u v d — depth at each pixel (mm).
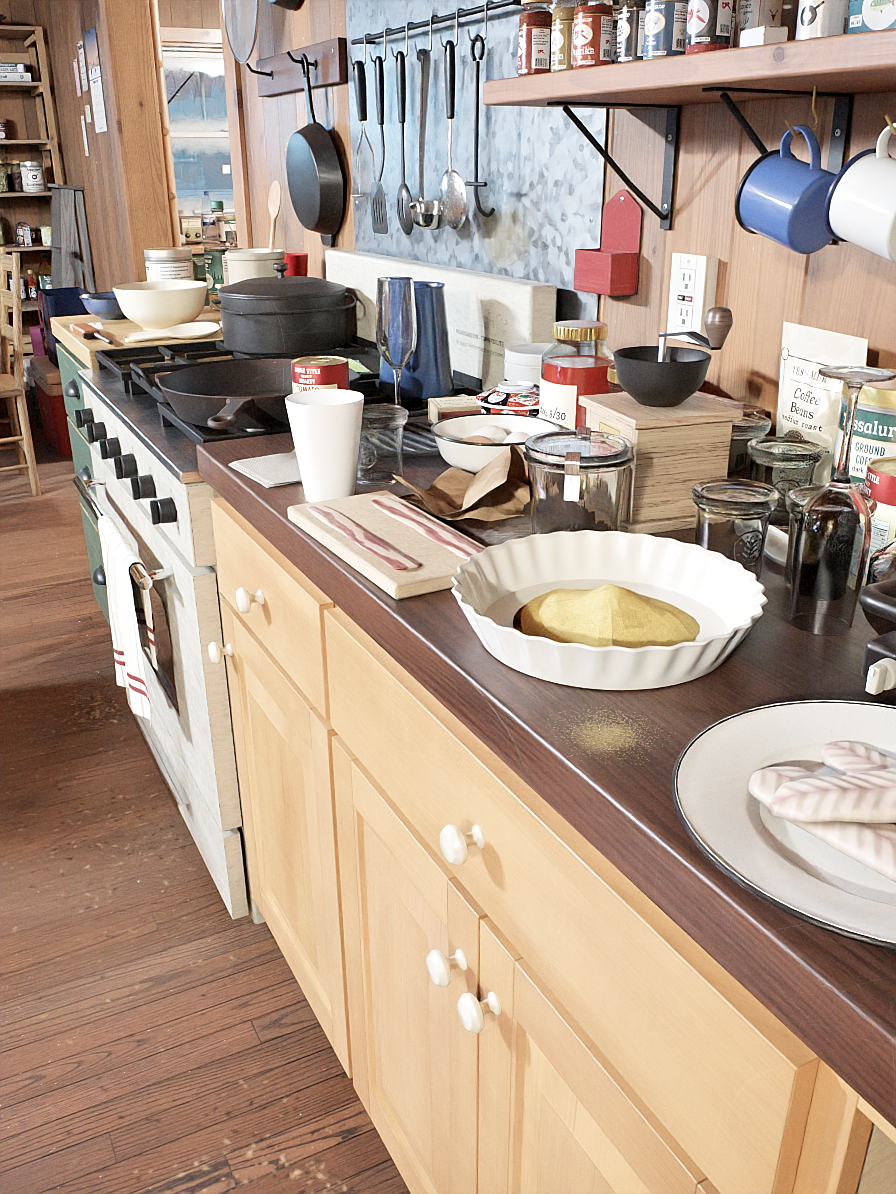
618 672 753
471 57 1673
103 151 4825
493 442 1263
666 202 1422
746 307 1336
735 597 870
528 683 783
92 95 4795
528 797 776
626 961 676
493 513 1142
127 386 1980
